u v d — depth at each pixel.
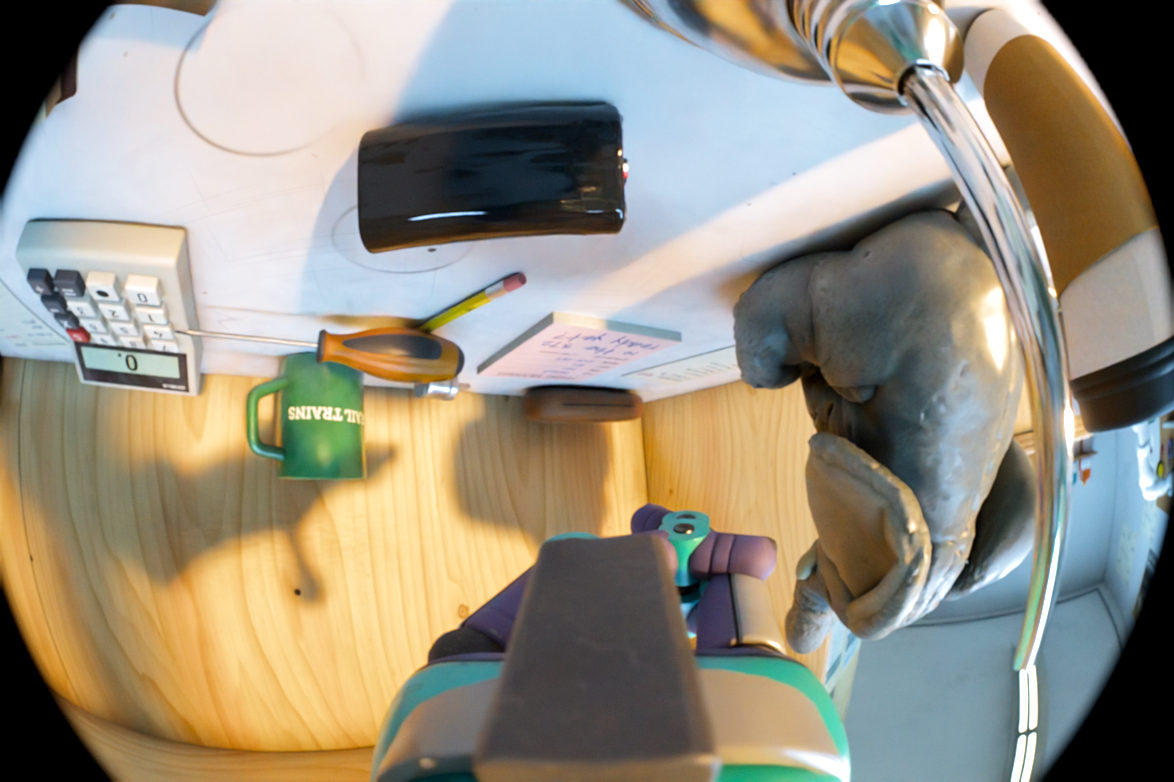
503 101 0.095
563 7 0.064
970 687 1.173
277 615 0.292
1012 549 0.112
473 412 0.483
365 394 0.406
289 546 0.322
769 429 0.485
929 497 0.133
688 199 0.148
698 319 0.288
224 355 0.256
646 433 0.644
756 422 0.500
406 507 0.411
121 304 0.098
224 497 0.287
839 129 0.098
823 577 0.213
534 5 0.063
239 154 0.083
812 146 0.109
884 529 0.119
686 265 0.205
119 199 0.066
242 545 0.288
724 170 0.129
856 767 1.115
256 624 0.273
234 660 0.241
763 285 0.194
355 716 0.304
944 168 0.099
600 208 0.100
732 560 0.091
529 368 0.363
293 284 0.177
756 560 0.088
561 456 0.549
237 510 0.294
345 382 0.296
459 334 0.285
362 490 0.385
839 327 0.151
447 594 0.416
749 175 0.130
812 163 0.118
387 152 0.089
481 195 0.096
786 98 0.089
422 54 0.072
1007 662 1.097
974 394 0.108
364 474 0.307
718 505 0.533
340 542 0.357
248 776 0.157
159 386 0.179
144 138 0.052
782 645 0.065
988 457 0.113
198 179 0.084
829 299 0.156
